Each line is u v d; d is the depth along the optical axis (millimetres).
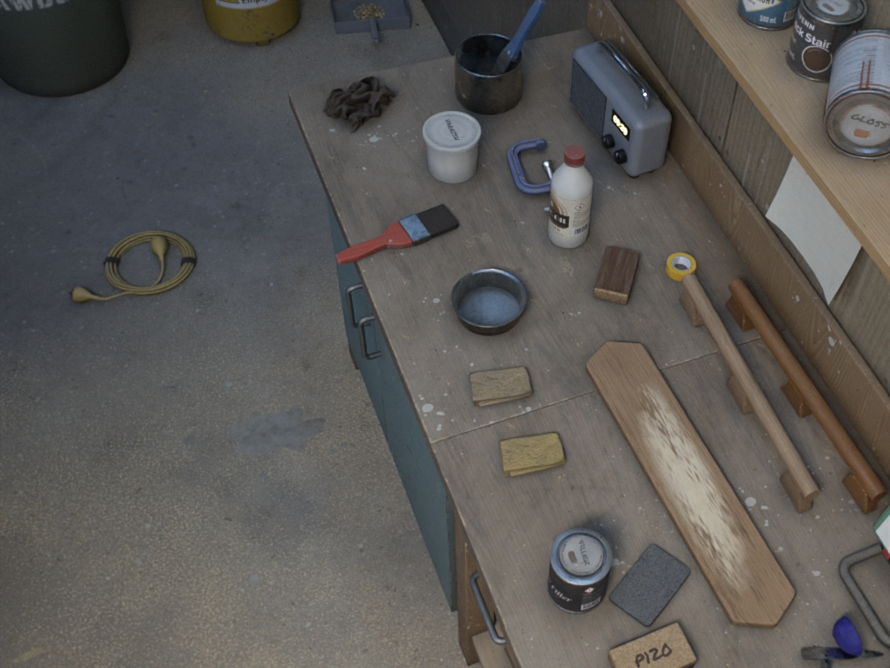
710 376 1945
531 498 1765
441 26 3757
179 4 3798
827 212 1818
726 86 2038
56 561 2529
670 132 2261
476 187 2181
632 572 1691
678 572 1697
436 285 2018
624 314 2014
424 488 2235
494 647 2339
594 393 1901
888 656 1652
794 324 1998
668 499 1765
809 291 1927
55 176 3259
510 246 2093
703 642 1641
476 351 1934
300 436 2787
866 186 1434
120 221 3174
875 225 1391
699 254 2122
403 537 2641
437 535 2245
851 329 1866
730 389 1921
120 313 2974
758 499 1800
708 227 2168
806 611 1686
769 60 1578
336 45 3736
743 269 2108
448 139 2122
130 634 2441
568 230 2059
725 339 1915
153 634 2445
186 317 2985
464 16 3473
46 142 3341
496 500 1757
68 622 2445
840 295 1869
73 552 2546
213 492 2671
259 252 3147
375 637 2484
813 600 1698
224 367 2896
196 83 3560
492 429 1838
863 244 1389
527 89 2375
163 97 3506
